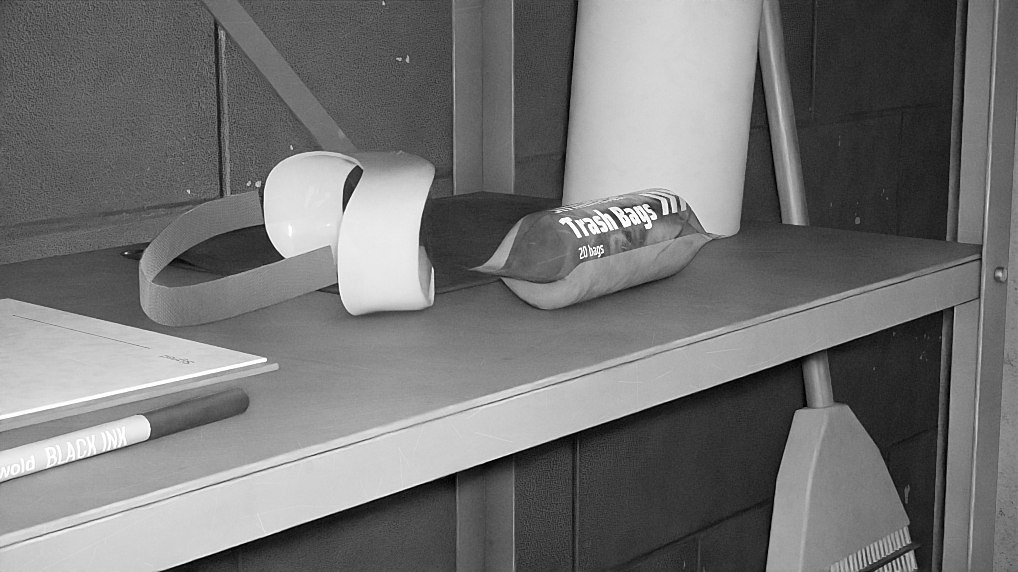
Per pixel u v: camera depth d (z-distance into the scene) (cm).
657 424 166.1
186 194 118.3
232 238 109.5
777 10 145.4
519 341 83.3
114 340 81.6
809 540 141.9
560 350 81.3
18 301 91.3
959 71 205.8
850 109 188.0
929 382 211.0
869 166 192.8
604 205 93.4
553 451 153.8
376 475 68.1
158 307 87.4
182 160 117.7
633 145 111.5
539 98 146.5
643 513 166.1
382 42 131.2
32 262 106.2
